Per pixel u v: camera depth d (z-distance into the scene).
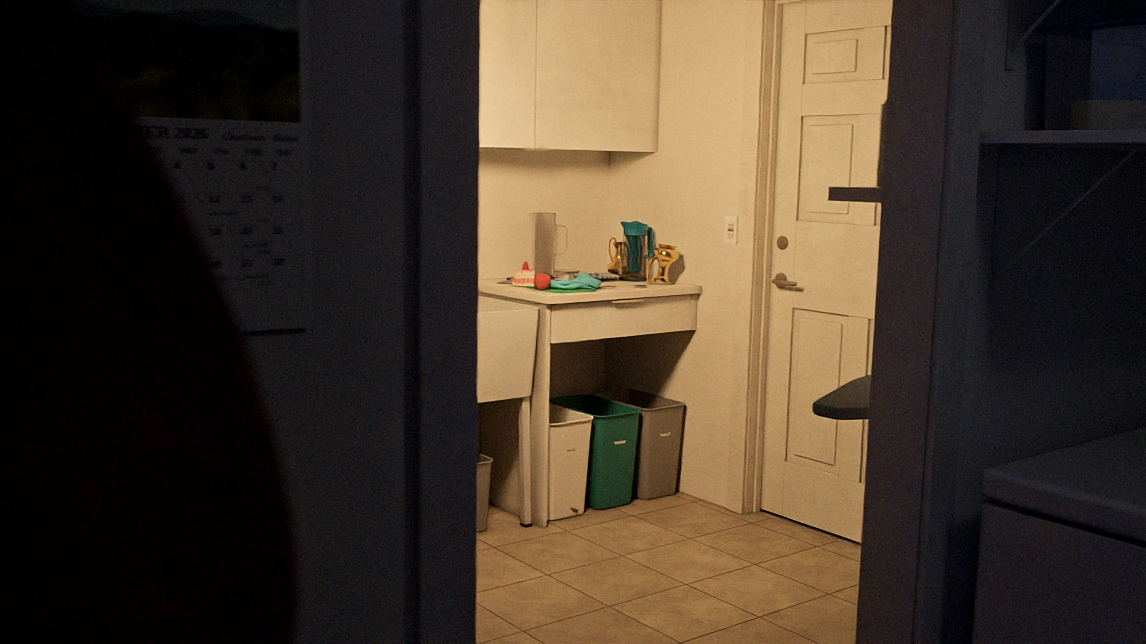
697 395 4.698
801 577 3.829
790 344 4.371
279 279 1.270
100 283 0.284
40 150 0.274
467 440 1.442
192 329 0.308
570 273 4.673
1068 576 1.934
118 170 0.293
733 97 4.413
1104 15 2.293
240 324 1.248
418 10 1.330
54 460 0.277
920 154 2.052
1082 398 2.431
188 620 0.301
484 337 4.045
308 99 1.267
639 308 4.465
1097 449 2.216
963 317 2.088
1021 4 2.107
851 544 4.178
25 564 0.274
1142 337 2.566
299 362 1.304
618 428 4.515
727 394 4.555
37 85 0.275
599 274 4.726
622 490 4.587
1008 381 2.240
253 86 1.227
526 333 4.157
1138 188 2.469
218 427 0.312
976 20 1.999
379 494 1.391
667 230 4.777
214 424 0.311
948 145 2.009
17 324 0.270
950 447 2.115
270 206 1.254
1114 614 1.872
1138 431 2.380
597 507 4.535
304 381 1.311
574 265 5.009
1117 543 1.860
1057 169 2.255
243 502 0.318
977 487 2.219
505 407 4.456
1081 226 2.339
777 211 4.375
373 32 1.309
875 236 4.010
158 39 1.160
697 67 4.562
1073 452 2.188
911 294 2.088
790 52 4.266
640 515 4.480
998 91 2.096
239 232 1.236
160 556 0.295
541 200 4.855
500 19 4.231
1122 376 2.530
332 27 1.278
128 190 0.295
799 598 3.640
